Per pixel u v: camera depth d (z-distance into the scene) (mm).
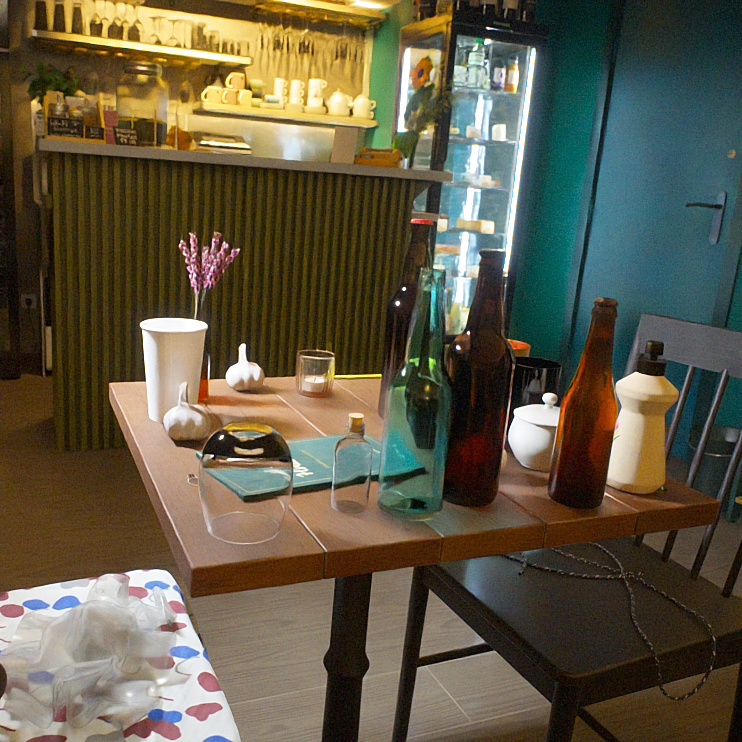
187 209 2874
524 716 1587
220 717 869
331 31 4653
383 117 4645
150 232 2824
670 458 3332
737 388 3029
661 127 3345
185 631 1029
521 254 4224
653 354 840
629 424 854
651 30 3380
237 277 2994
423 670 1720
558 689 1020
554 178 4017
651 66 3386
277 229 3003
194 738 834
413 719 1556
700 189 3165
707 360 1306
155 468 844
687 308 3246
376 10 4647
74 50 4160
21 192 4245
